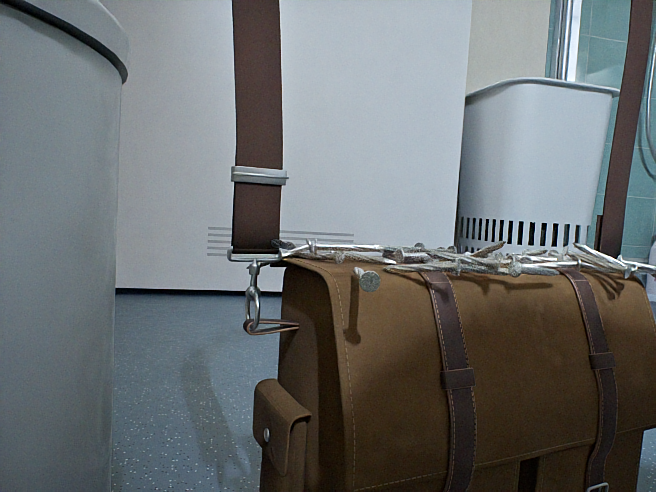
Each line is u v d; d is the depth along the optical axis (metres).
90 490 0.155
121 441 0.434
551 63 1.415
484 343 0.257
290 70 1.094
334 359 0.245
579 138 1.095
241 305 1.036
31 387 0.125
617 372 0.293
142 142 1.041
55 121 0.126
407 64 1.150
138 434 0.449
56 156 0.127
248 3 0.242
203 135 1.066
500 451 0.250
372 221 1.165
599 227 0.373
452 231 1.211
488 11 1.363
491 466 0.249
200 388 0.569
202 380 0.595
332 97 1.119
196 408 0.514
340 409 0.247
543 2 1.400
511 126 1.085
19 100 0.115
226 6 1.053
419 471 0.230
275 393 0.276
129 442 0.434
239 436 0.459
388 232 1.176
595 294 0.305
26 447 0.124
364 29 1.121
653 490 0.405
